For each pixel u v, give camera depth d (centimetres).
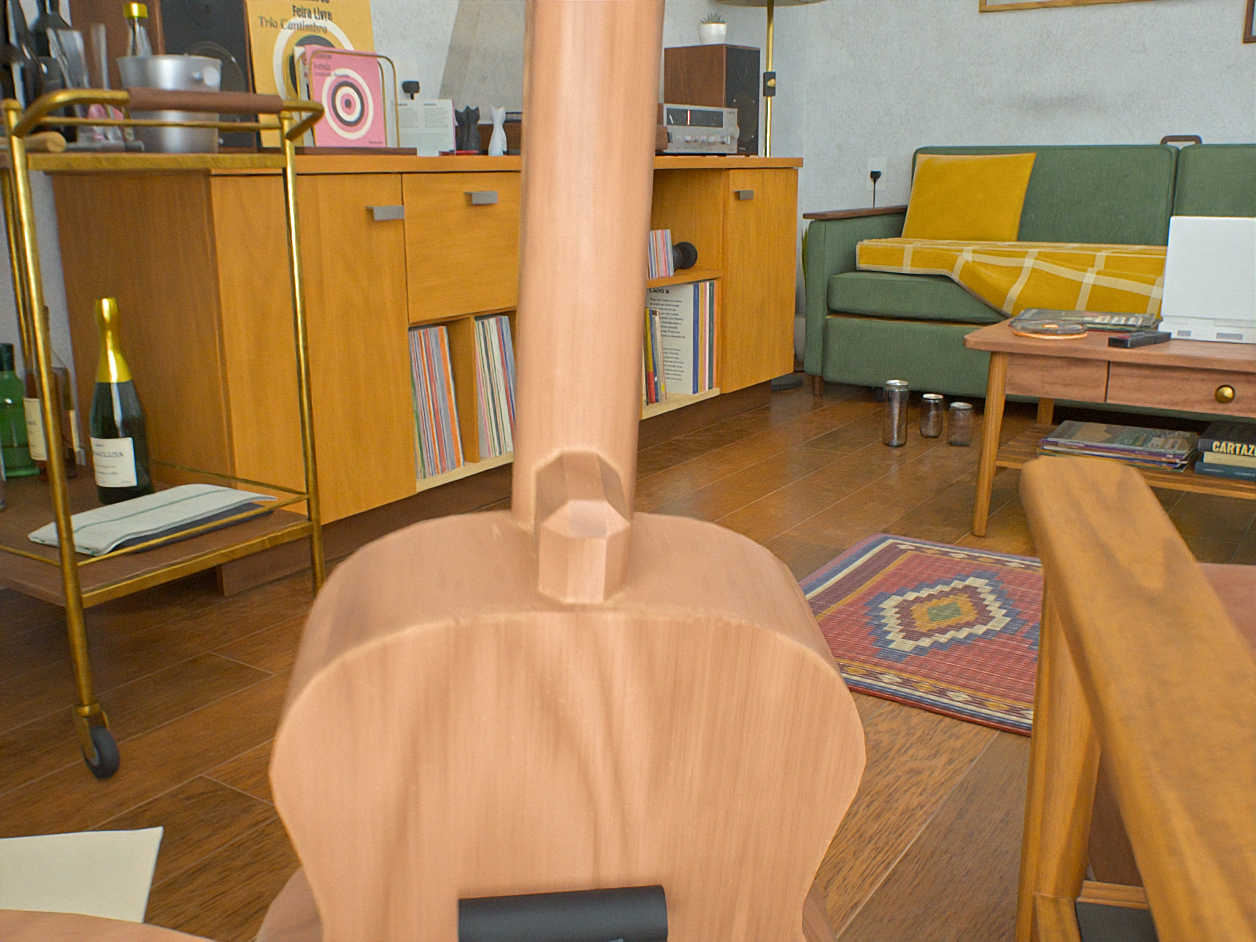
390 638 51.8
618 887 59.3
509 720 54.3
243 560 220.4
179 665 187.9
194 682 181.6
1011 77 429.2
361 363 228.6
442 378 252.3
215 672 185.2
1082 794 72.4
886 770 154.3
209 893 128.7
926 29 442.3
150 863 133.2
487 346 263.2
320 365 220.1
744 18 426.4
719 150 345.0
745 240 349.7
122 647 195.0
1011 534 251.9
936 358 370.0
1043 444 261.9
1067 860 73.8
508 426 273.7
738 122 364.5
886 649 191.6
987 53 432.1
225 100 146.4
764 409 381.1
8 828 141.4
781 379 419.2
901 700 173.4
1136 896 75.2
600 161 51.4
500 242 258.1
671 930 60.9
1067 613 51.5
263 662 188.9
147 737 164.1
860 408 382.0
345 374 225.6
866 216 412.7
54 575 155.9
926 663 186.1
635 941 57.4
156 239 205.8
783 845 59.4
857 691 176.9
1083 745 71.4
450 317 250.7
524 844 57.5
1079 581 53.2
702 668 54.3
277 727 167.0
